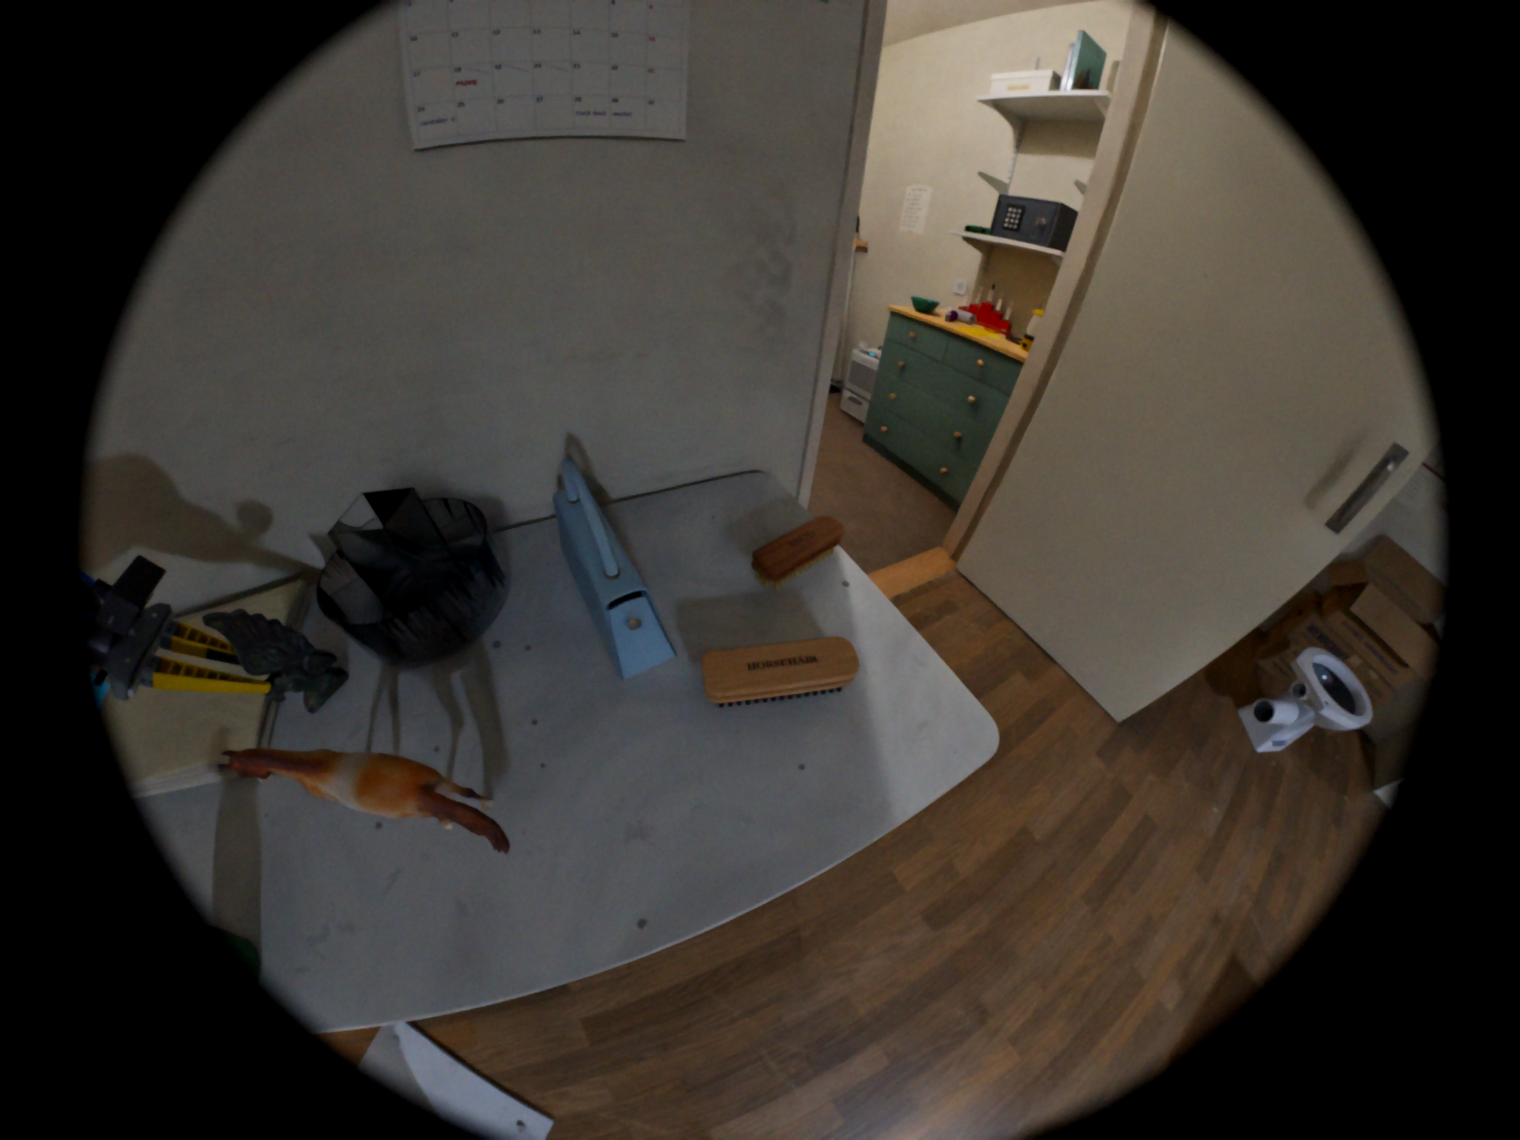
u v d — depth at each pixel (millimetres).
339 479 424
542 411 523
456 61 204
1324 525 515
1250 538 675
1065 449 1078
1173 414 773
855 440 2456
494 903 245
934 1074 454
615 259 433
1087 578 1124
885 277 2305
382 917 210
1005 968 619
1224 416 665
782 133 394
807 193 466
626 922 253
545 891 261
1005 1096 391
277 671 289
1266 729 955
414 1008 163
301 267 260
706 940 685
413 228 302
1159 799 896
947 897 762
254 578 417
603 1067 450
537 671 424
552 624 475
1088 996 531
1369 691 799
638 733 385
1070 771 997
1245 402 613
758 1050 509
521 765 343
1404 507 754
